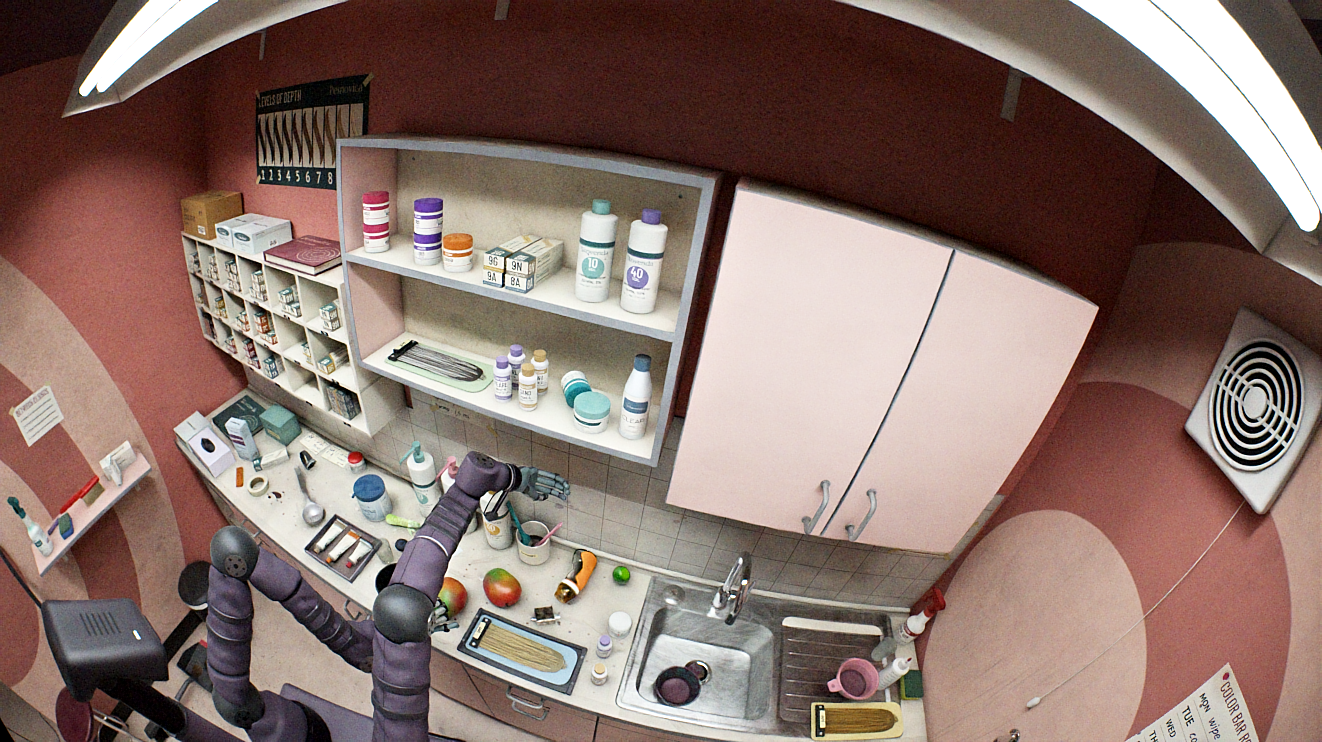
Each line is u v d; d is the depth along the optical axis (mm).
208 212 861
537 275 755
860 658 932
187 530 1010
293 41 747
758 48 642
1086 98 225
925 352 571
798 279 567
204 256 953
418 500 1160
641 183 774
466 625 918
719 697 991
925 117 629
